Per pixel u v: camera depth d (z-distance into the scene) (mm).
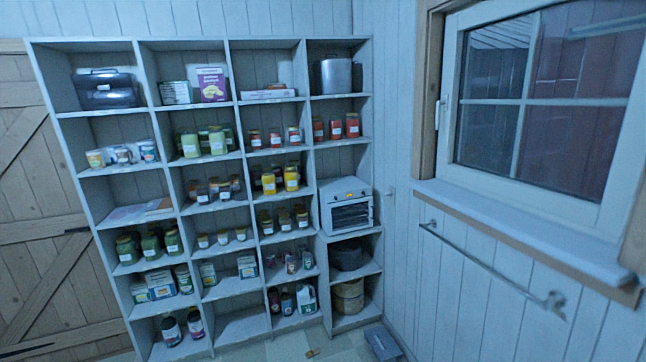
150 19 1547
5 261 1672
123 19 1512
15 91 1458
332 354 1915
